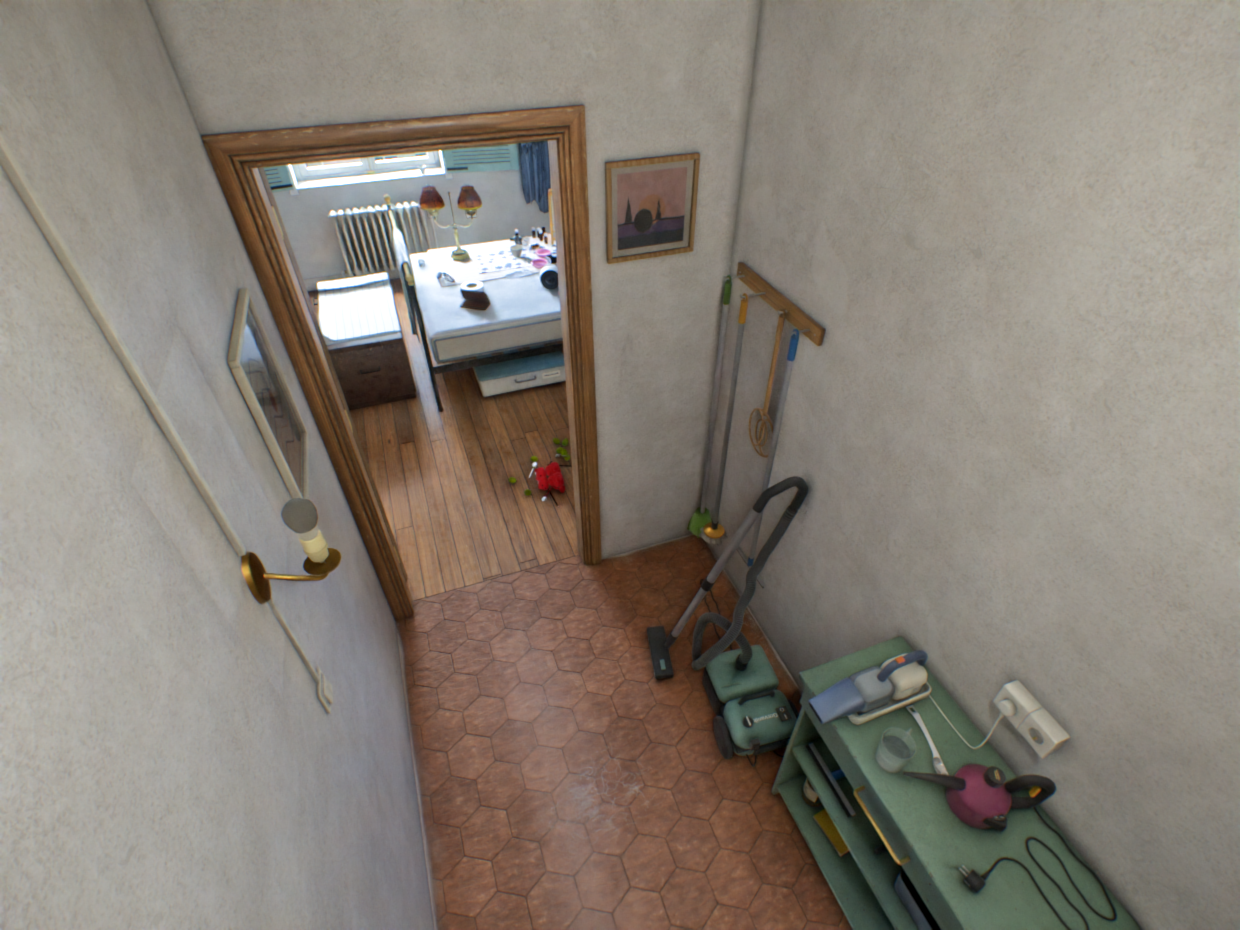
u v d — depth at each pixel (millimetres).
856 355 1943
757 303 2415
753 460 2750
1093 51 1136
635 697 2815
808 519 2434
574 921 2192
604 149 2089
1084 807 1540
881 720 1833
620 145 2099
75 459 739
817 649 2608
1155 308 1139
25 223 757
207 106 1664
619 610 3164
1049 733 1536
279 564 1435
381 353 4214
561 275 2367
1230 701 1175
